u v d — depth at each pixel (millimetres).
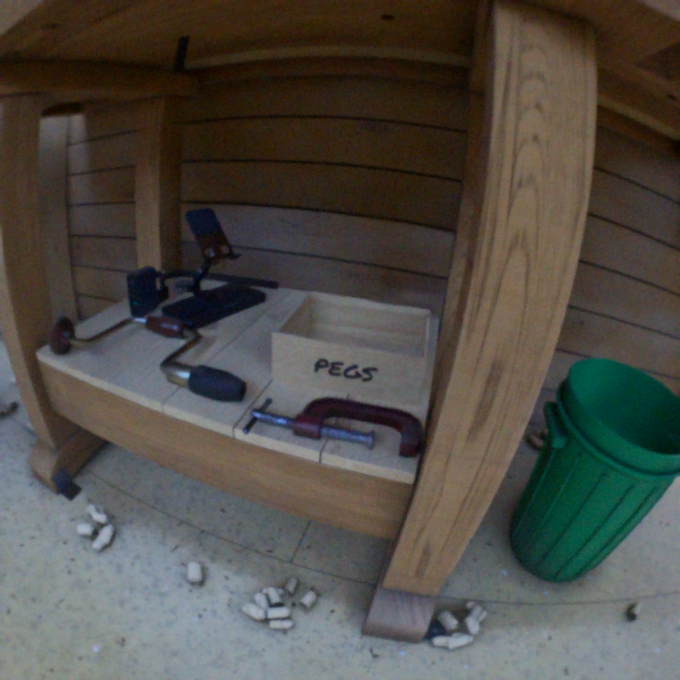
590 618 425
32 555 454
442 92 695
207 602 485
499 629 450
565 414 480
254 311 743
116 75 521
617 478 391
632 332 772
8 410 762
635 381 556
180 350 541
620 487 390
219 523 638
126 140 940
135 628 407
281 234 945
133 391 481
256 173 893
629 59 177
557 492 488
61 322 515
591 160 205
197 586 506
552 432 490
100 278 1186
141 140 741
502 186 236
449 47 454
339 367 510
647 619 374
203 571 539
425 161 777
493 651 413
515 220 243
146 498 658
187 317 663
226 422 450
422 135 753
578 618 433
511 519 673
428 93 705
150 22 338
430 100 712
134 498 651
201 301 731
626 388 571
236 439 450
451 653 421
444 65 619
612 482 398
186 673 359
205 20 373
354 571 574
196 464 496
